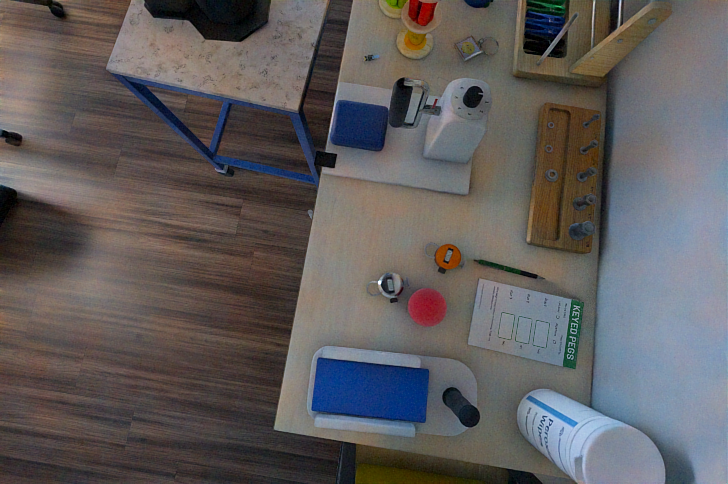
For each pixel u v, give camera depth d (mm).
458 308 692
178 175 1599
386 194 726
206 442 1425
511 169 738
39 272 1524
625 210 660
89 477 1400
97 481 1398
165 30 868
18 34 1700
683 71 578
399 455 908
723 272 463
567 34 764
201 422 1437
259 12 869
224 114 1431
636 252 617
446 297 695
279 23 875
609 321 656
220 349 1482
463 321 688
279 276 1533
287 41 867
